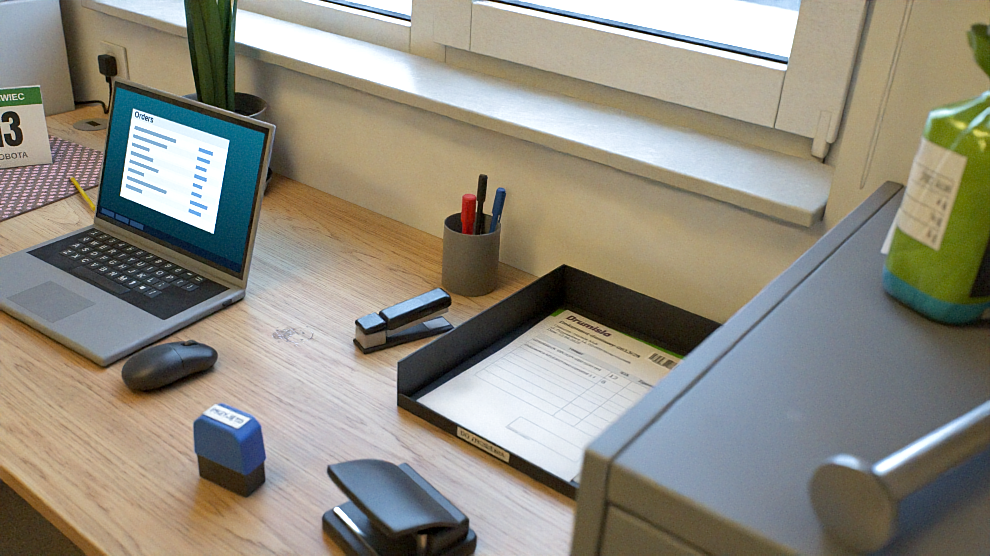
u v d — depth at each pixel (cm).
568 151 119.2
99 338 109.1
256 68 158.0
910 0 91.3
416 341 116.0
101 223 136.1
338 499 89.2
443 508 82.8
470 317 122.2
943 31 90.4
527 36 138.0
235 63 161.1
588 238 126.4
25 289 118.3
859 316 70.4
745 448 54.7
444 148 137.3
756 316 69.4
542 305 123.3
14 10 174.0
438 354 106.6
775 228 108.8
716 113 123.5
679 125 126.8
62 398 100.7
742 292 114.5
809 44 112.7
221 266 123.7
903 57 93.5
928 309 69.7
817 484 48.2
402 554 81.0
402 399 102.5
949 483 52.9
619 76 130.7
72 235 133.0
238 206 121.3
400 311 114.0
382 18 158.5
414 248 139.8
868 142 98.6
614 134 121.4
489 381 108.1
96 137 174.4
